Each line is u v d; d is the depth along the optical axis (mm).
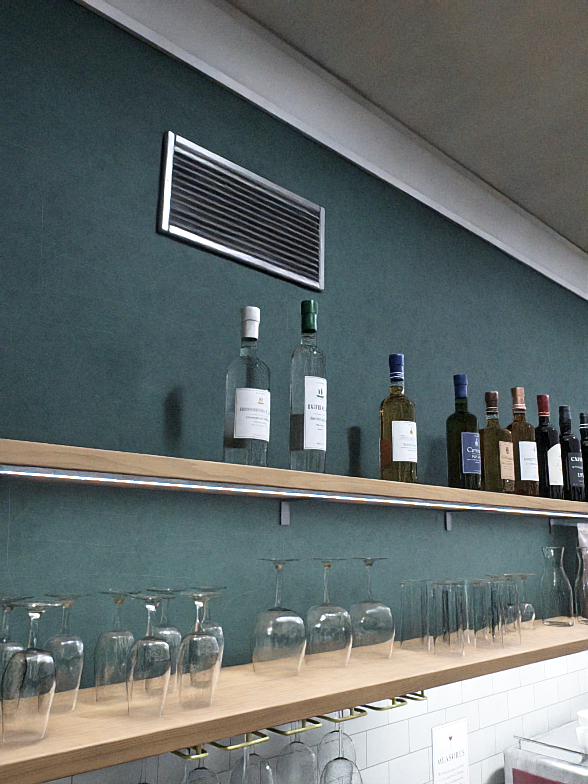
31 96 1102
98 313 1124
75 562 1029
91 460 823
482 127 1707
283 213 1475
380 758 1411
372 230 1710
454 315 1925
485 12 1335
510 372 2106
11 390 1002
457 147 1796
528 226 2186
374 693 1066
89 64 1191
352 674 1139
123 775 1017
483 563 1825
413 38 1407
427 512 1683
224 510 1242
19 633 955
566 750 1556
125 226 1189
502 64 1480
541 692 1909
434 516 1701
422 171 1833
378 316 1670
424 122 1691
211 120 1377
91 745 739
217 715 866
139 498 1123
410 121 1687
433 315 1847
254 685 1043
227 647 1199
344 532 1459
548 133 1728
